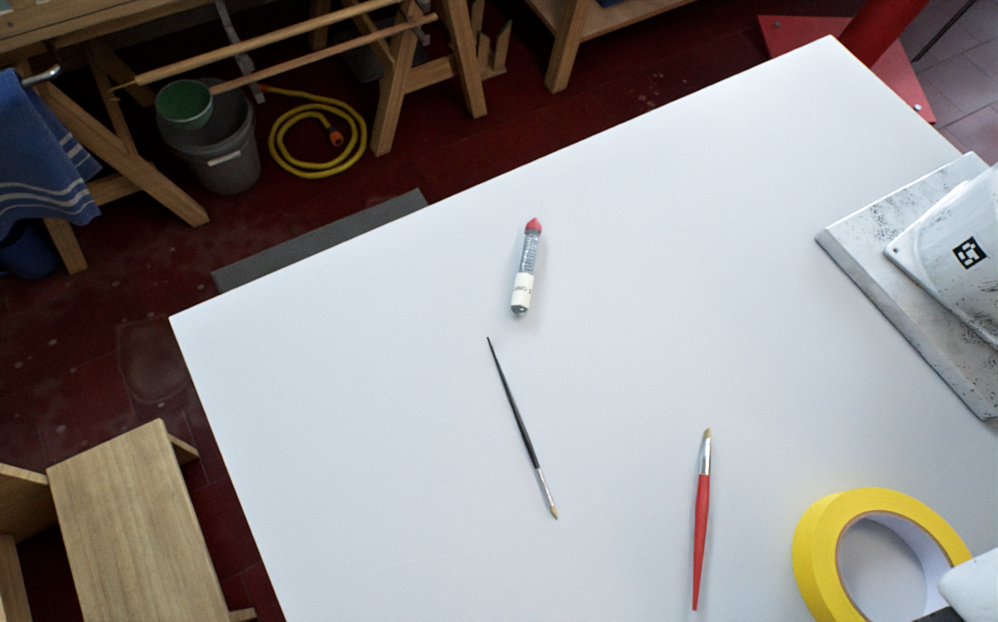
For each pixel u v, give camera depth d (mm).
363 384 444
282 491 410
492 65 1747
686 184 532
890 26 1587
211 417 430
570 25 1507
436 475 418
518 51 1787
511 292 481
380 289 478
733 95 579
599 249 500
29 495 1016
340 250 492
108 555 972
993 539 413
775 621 387
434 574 392
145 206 1514
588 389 449
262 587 1159
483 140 1641
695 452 431
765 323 477
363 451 424
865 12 1614
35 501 1049
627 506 414
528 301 463
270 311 467
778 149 552
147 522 995
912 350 471
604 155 543
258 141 1613
